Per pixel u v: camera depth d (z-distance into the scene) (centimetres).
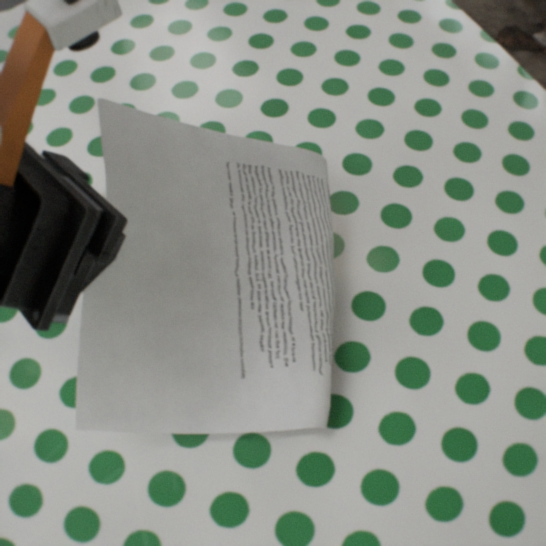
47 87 70.9
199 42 73.9
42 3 33.2
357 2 77.5
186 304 48.0
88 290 44.4
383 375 52.8
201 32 74.9
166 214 47.5
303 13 76.4
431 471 48.6
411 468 48.8
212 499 47.8
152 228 46.5
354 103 68.4
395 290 56.8
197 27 75.4
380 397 51.9
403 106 68.1
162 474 48.9
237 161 53.3
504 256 58.4
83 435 50.5
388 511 47.1
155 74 71.3
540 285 56.8
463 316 55.4
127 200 44.8
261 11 76.7
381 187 62.6
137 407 45.9
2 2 80.7
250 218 52.1
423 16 76.1
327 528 46.6
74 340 54.8
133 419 45.7
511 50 186.2
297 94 69.2
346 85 69.8
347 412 51.3
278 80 70.3
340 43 73.4
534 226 60.1
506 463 48.7
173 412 46.7
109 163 44.5
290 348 49.6
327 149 65.1
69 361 53.8
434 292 56.7
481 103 68.4
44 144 66.4
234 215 51.4
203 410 47.3
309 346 50.0
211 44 73.7
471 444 49.6
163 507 47.5
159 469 49.1
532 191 62.2
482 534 45.9
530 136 65.9
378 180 63.0
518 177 63.1
